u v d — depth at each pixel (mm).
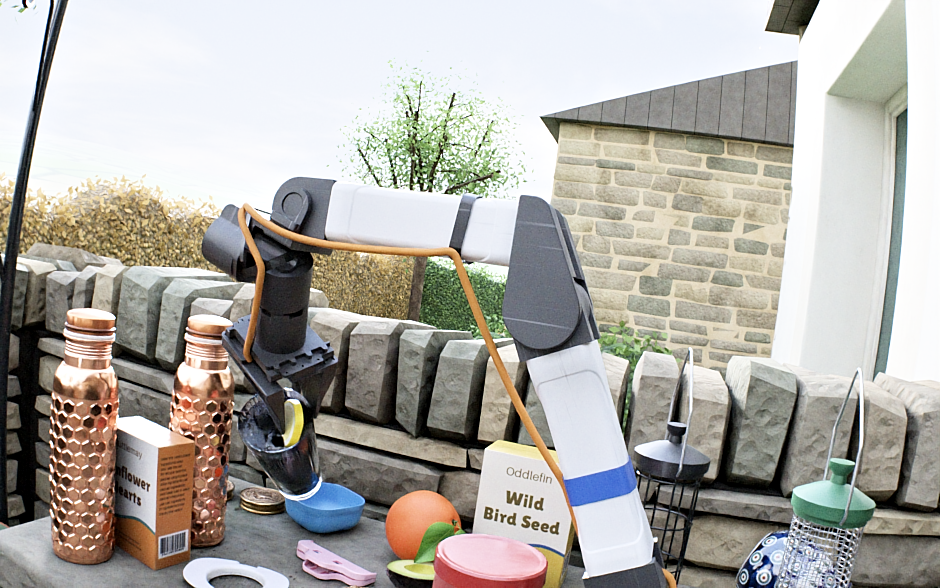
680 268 4626
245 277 649
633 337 4387
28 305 1205
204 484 724
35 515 1202
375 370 1001
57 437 603
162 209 6292
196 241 6827
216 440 733
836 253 2089
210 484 730
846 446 808
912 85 1209
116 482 674
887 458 790
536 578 545
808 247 2203
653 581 504
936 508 793
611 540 521
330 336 1016
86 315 618
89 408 611
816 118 2238
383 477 973
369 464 978
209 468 729
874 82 1894
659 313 4656
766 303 4454
